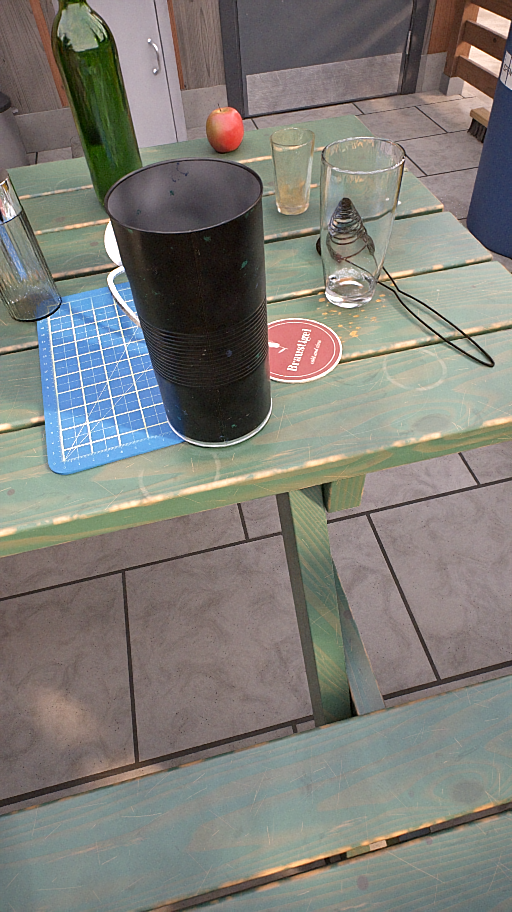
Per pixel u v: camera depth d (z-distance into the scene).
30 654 1.092
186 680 1.040
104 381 0.509
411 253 0.623
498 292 0.565
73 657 1.083
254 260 0.333
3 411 0.496
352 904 0.490
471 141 2.538
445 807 0.532
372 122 2.761
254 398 0.422
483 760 0.556
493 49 2.522
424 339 0.526
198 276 0.315
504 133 1.667
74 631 1.118
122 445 0.456
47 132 2.728
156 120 2.205
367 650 1.056
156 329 0.358
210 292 0.325
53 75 2.550
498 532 1.205
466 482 1.296
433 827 0.869
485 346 0.512
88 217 0.729
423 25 2.739
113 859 0.522
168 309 0.336
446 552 1.181
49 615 1.144
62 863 0.522
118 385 0.504
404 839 0.548
